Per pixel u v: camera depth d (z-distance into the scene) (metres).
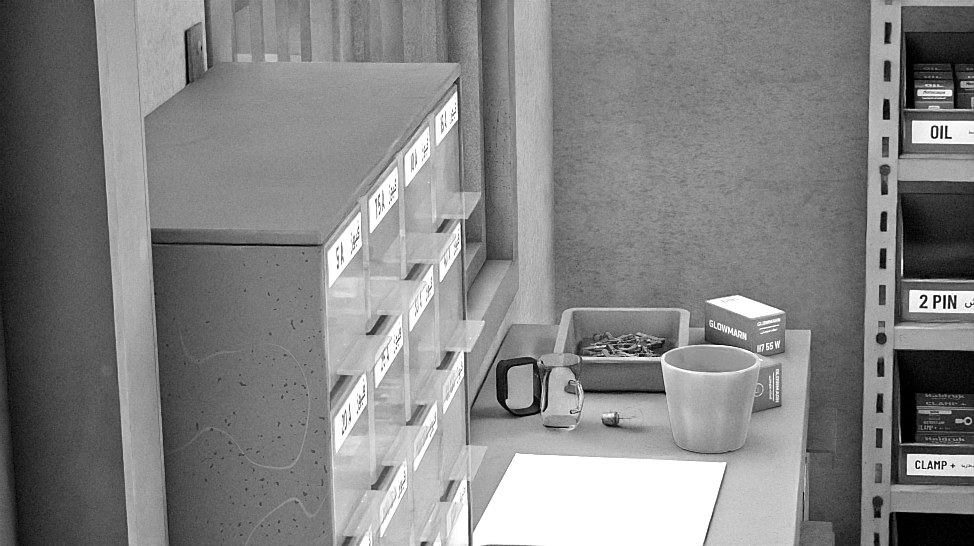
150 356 1.274
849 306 3.654
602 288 3.701
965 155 3.285
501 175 3.191
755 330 3.040
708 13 3.570
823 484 3.733
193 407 1.304
